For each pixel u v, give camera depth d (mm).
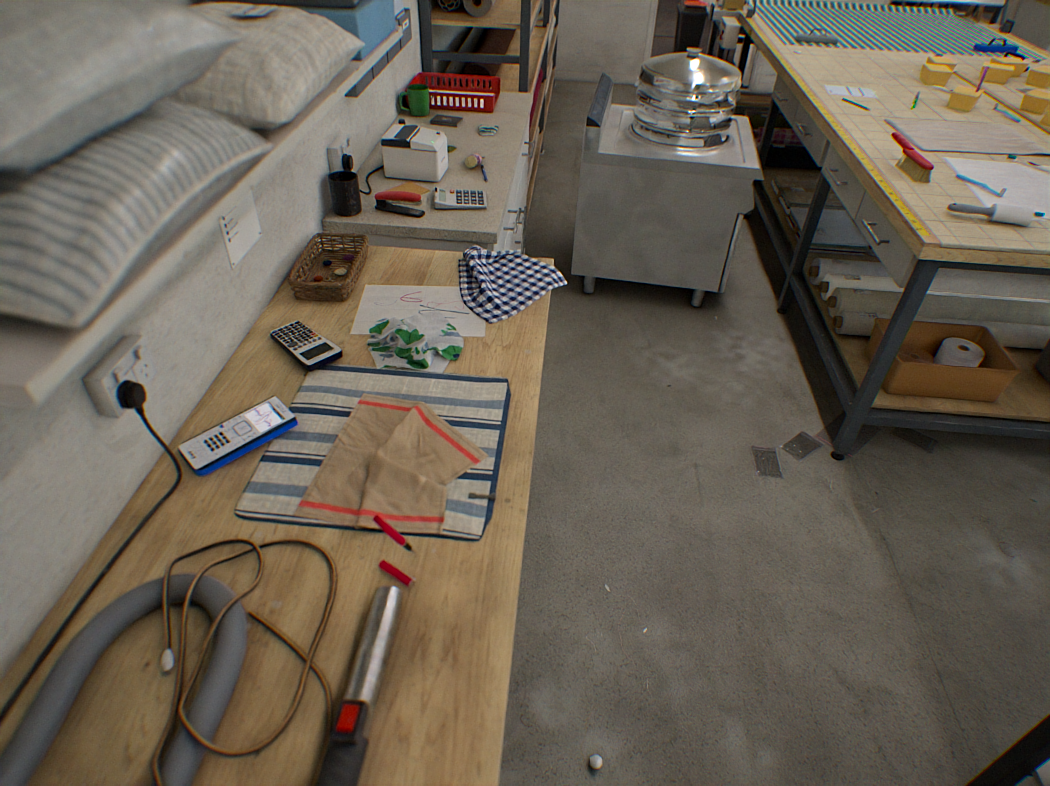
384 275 1670
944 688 1814
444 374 1372
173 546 1027
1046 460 2514
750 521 2238
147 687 860
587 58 6068
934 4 6934
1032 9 5362
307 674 870
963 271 2009
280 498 1103
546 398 2689
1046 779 1418
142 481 1126
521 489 1141
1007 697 1801
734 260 3633
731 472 2409
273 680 872
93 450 1001
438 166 2038
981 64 3478
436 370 1381
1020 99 3004
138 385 1004
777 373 2870
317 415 1262
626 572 2065
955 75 3288
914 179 2216
